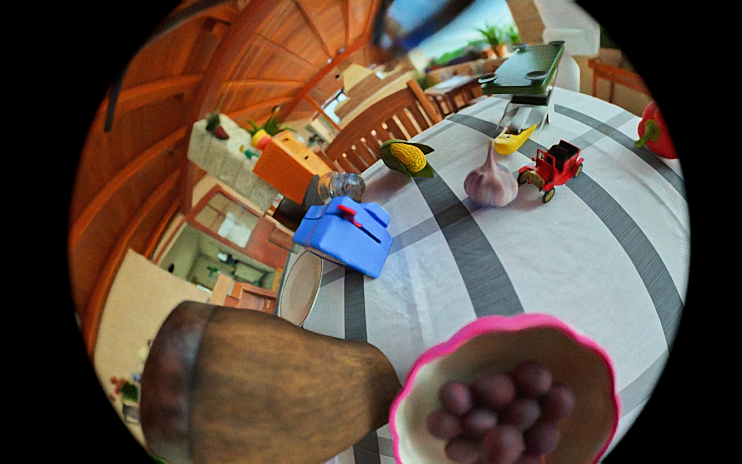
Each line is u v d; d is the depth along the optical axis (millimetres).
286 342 69
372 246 162
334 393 61
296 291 304
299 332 88
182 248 1890
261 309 367
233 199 2079
